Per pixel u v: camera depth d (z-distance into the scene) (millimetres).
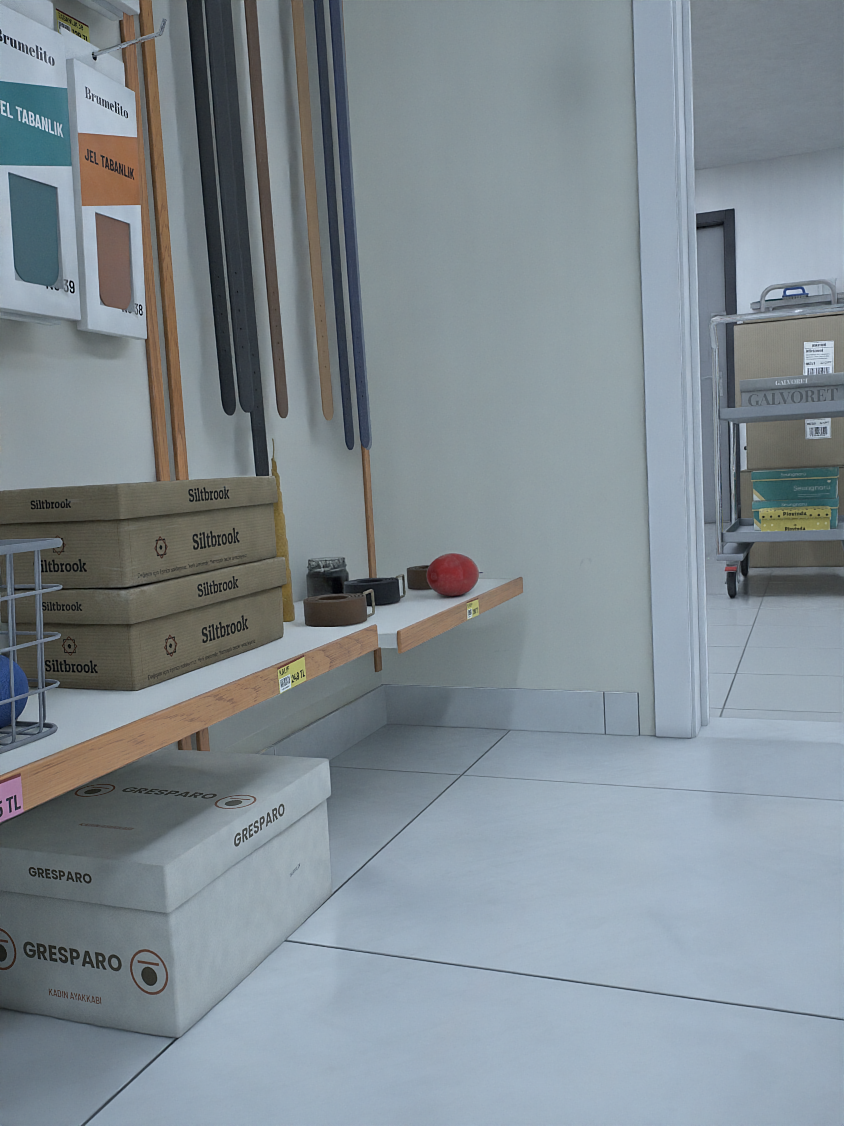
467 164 1835
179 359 1346
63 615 930
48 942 959
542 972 1004
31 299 1028
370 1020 934
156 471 1305
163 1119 806
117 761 760
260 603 1118
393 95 1872
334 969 1033
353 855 1337
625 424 1784
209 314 1428
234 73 1429
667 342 1729
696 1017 909
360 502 1889
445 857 1313
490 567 1907
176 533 975
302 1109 809
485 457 1886
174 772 1174
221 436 1452
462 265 1860
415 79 1853
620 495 1801
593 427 1805
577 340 1798
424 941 1083
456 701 1954
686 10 1744
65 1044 922
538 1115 785
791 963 995
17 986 980
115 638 917
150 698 883
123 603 904
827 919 1083
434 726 1977
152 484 934
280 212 1621
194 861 935
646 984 971
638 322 1756
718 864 1243
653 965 1006
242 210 1445
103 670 926
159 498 943
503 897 1182
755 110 5696
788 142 6329
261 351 1560
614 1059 853
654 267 1723
